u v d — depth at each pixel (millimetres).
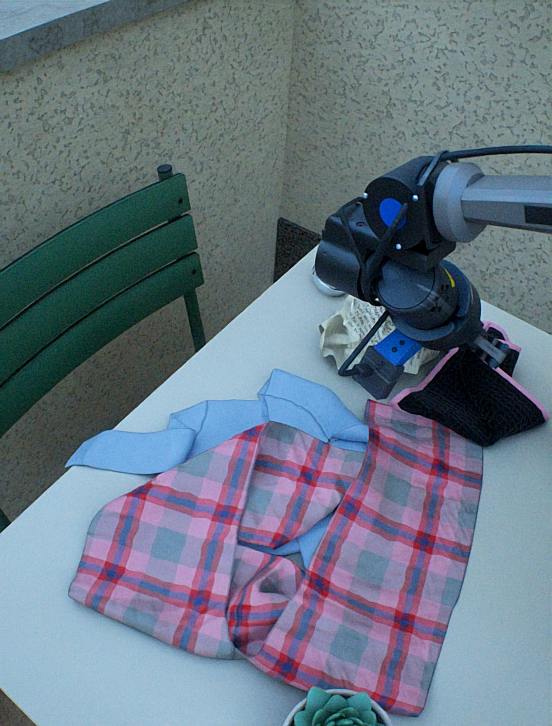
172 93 940
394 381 524
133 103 881
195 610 484
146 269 843
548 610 494
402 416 635
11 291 681
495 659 466
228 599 490
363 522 538
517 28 859
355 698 381
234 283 1444
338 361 673
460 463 597
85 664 457
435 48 970
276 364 683
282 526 518
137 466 585
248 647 469
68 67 744
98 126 847
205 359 685
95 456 590
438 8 918
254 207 1346
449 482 579
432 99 1038
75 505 556
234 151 1171
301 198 1391
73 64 748
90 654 463
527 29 850
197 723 430
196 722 431
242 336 710
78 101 790
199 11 885
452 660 467
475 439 609
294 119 1260
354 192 1286
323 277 514
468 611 496
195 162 1086
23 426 1036
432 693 448
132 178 968
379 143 1169
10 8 715
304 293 764
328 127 1220
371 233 459
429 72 1007
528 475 592
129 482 576
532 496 575
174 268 880
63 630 475
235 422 625
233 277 1425
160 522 533
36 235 854
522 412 614
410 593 506
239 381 665
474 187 373
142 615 475
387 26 997
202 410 634
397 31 992
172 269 878
